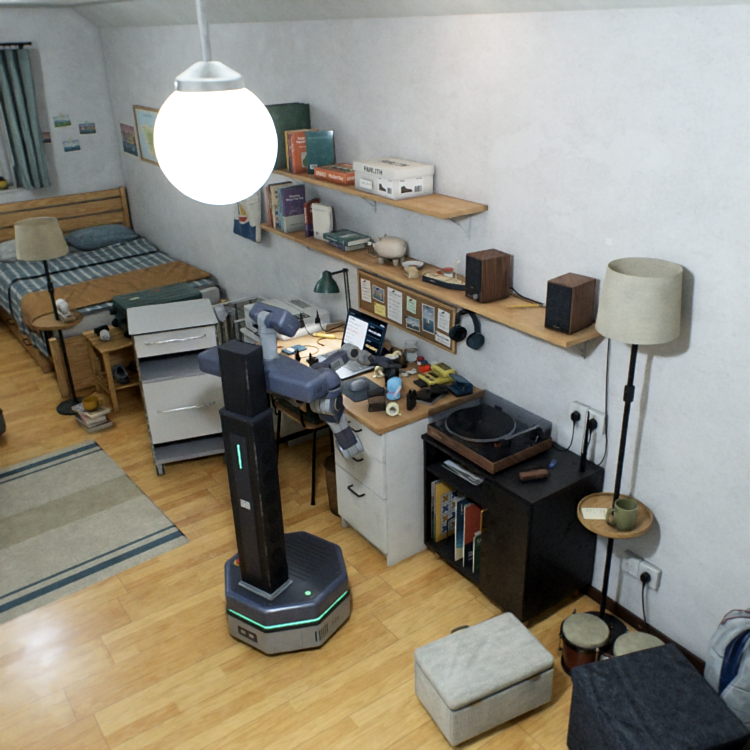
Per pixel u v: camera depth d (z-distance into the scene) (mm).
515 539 2947
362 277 4120
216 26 4744
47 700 2882
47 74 6396
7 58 6075
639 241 2631
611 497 2974
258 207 4842
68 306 5213
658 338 2432
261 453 2744
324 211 3973
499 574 3096
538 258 3041
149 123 6099
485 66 2997
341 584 3088
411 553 3598
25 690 2928
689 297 2530
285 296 4704
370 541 3687
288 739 2696
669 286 2383
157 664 3030
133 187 6867
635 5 2396
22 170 6358
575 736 2547
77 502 4078
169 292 5164
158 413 4130
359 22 3571
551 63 2734
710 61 2260
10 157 6357
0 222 6514
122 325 5054
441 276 3347
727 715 2301
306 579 3090
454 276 3433
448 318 3599
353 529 3805
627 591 3132
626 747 2213
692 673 2449
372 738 2691
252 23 4376
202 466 4389
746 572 2636
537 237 3015
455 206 3181
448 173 3344
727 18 2186
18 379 5557
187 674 2980
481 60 3006
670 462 2776
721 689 2445
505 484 2940
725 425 2548
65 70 6465
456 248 3435
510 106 2947
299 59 4074
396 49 3406
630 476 2952
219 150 1029
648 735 2243
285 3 3856
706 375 2557
